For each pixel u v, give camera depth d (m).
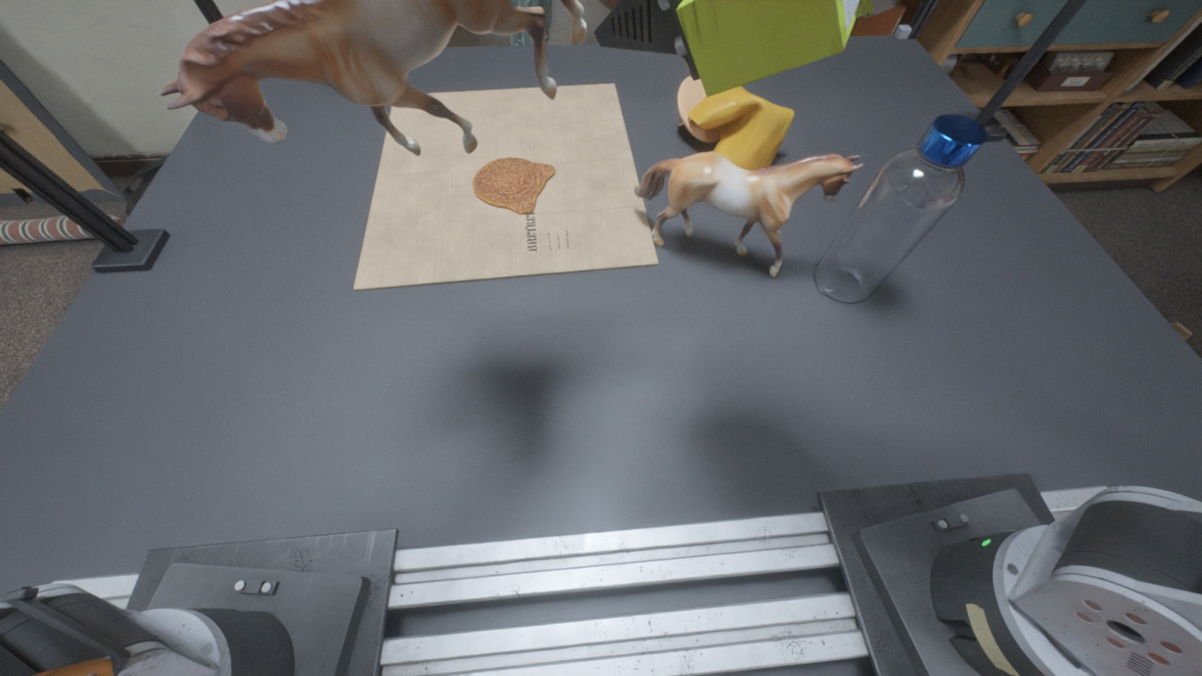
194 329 0.495
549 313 0.513
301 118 0.699
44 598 0.197
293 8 0.205
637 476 0.418
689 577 0.340
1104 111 1.425
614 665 0.311
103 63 1.359
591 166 0.643
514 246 0.560
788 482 0.418
